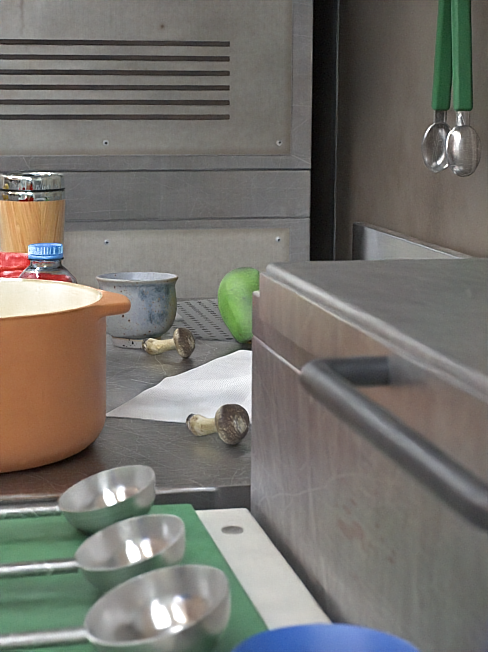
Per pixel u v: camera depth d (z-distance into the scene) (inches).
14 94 74.91
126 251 77.60
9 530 34.27
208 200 78.18
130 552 31.18
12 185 67.01
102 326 43.31
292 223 79.43
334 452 29.83
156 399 50.99
